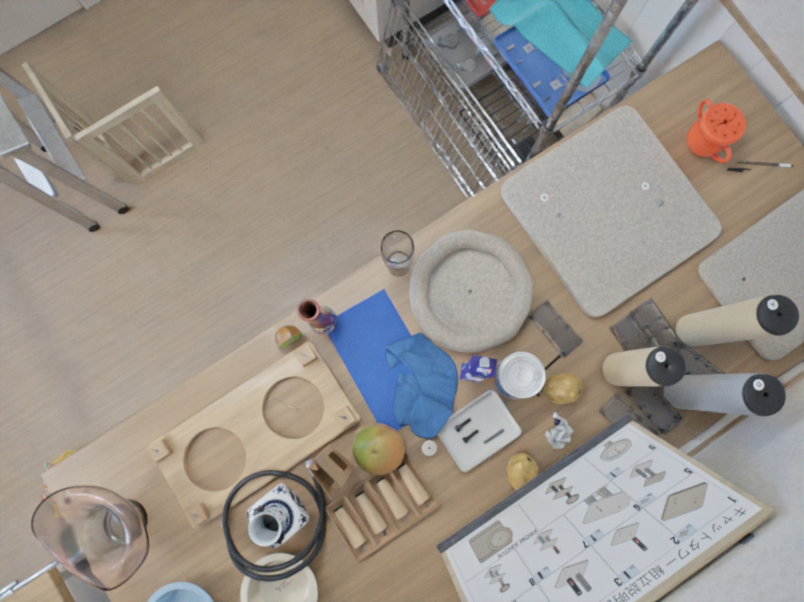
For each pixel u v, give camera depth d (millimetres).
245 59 2084
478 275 1144
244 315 1954
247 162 2029
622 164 1165
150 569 1080
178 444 1095
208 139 2042
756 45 1180
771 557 660
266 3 2115
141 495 1099
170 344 1940
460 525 1091
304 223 1998
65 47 2092
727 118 1096
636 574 737
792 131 1226
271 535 989
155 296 1963
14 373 1927
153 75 2076
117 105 2060
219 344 1940
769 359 1119
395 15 1780
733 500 754
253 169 2026
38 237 1993
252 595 1044
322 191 2014
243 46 2091
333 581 1077
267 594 1071
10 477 1880
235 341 1942
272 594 1071
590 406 1121
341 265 1977
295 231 1994
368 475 1104
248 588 1031
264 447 1094
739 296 1135
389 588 1075
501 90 2066
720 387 916
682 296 1151
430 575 1078
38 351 1937
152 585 1076
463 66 1937
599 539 820
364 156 2032
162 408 1122
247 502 1097
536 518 927
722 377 932
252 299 1961
